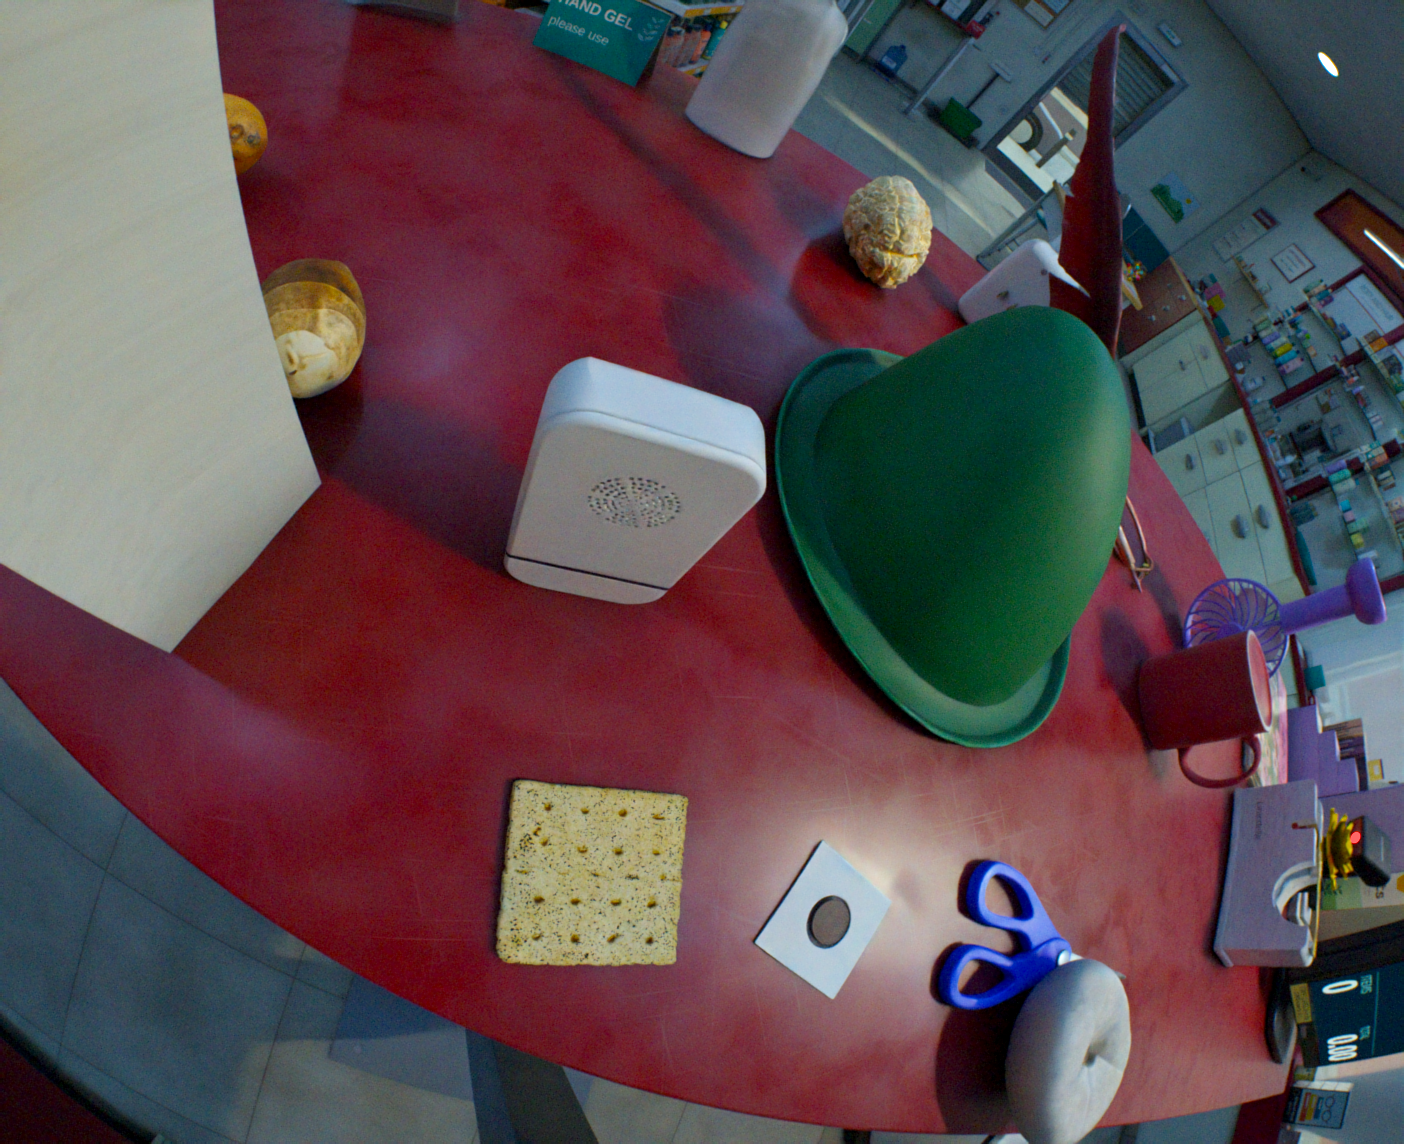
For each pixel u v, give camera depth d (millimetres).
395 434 196
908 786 237
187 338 85
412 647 176
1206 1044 294
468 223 242
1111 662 349
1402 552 1325
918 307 384
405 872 152
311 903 136
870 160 2909
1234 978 343
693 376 263
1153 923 293
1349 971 273
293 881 136
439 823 161
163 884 714
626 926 169
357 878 145
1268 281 2794
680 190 317
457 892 156
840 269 356
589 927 165
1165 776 348
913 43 3894
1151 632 398
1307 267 2378
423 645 178
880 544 237
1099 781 303
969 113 4192
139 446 93
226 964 717
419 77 269
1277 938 274
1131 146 3599
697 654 217
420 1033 815
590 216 276
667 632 215
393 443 194
